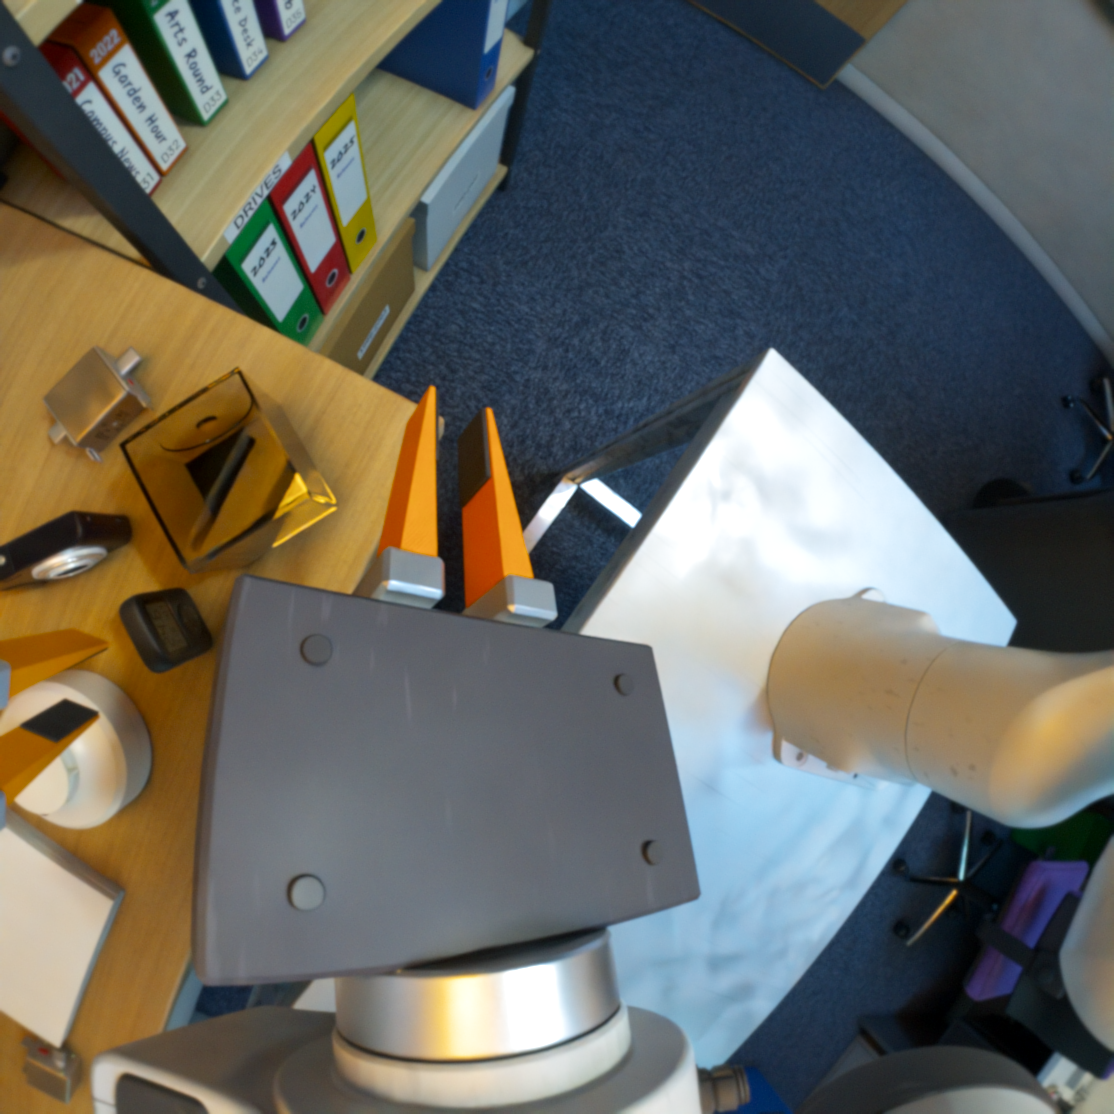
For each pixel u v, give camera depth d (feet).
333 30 1.276
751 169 4.423
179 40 0.913
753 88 4.450
